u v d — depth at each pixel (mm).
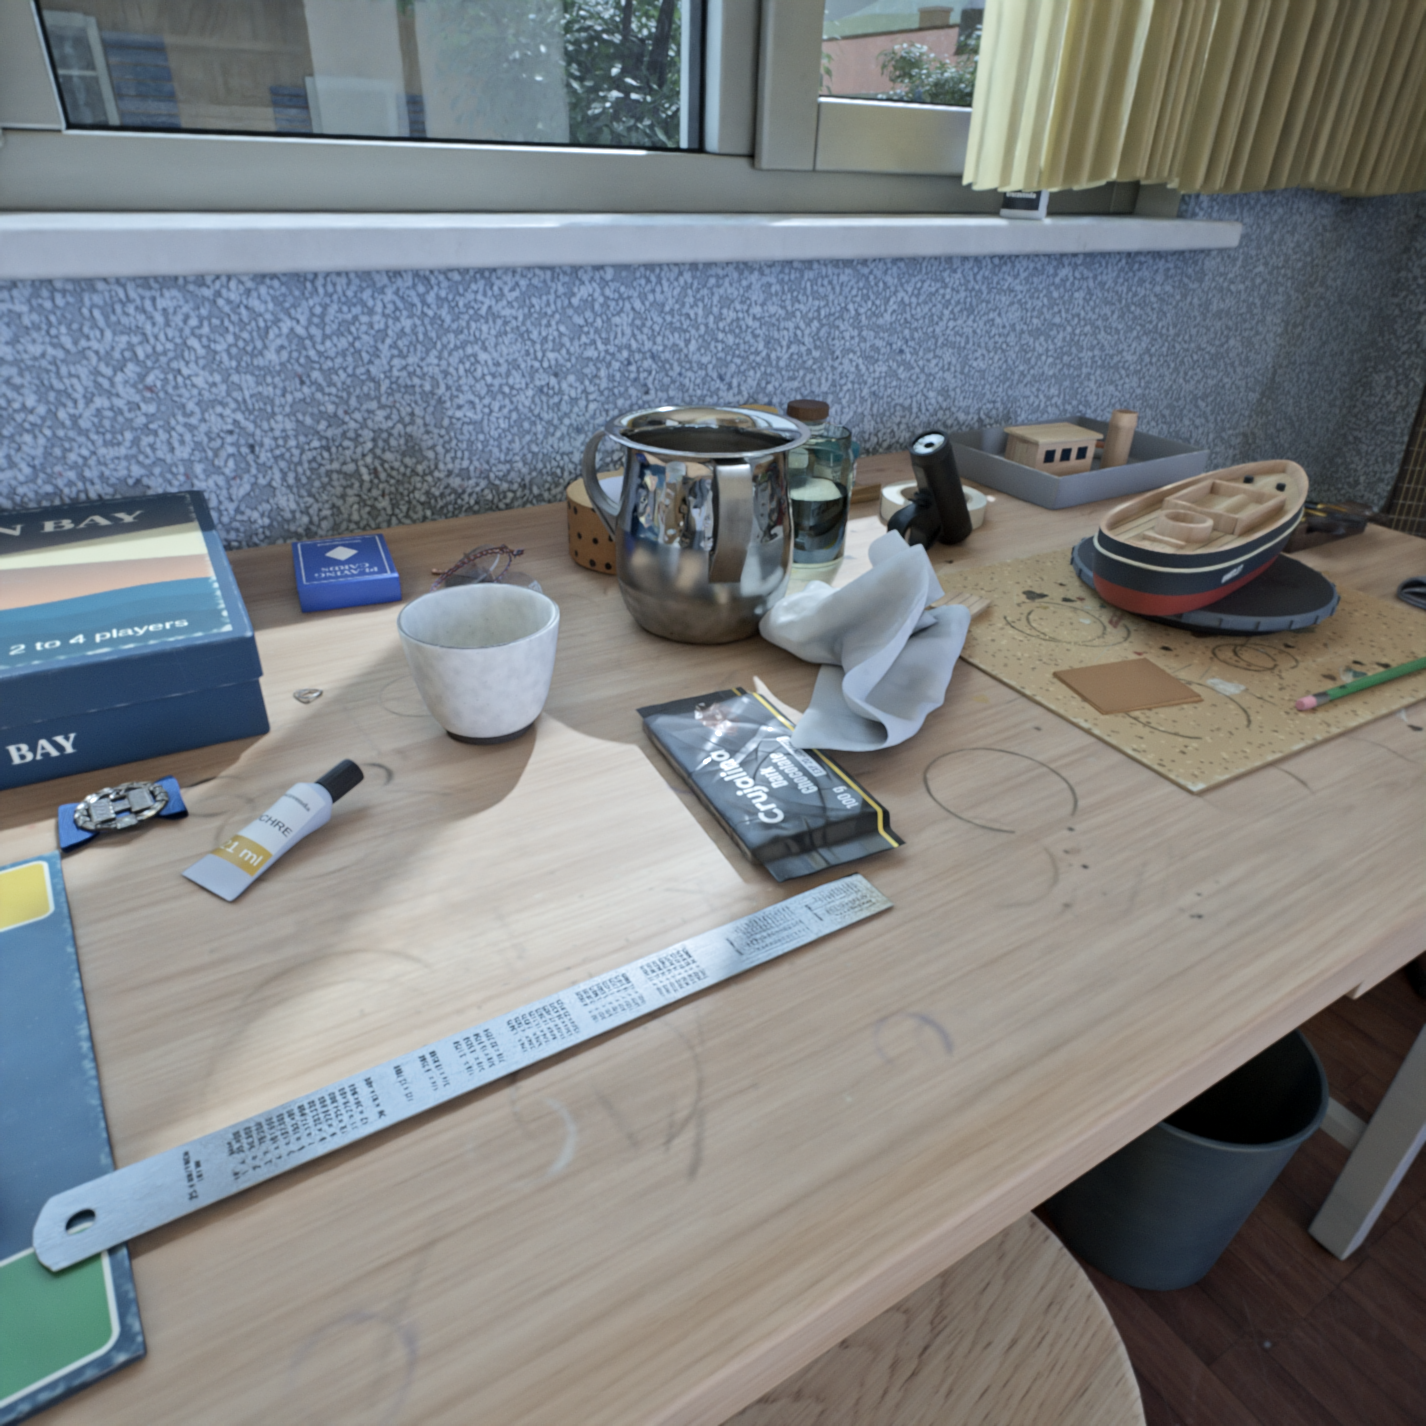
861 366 1023
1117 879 441
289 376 743
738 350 937
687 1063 344
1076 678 599
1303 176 1185
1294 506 718
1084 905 424
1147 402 1301
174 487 734
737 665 613
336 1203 295
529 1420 246
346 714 546
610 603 691
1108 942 405
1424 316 1461
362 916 404
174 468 729
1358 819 488
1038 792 500
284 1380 252
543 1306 270
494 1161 308
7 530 611
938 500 778
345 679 581
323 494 793
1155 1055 354
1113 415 977
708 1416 264
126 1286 268
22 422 668
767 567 610
